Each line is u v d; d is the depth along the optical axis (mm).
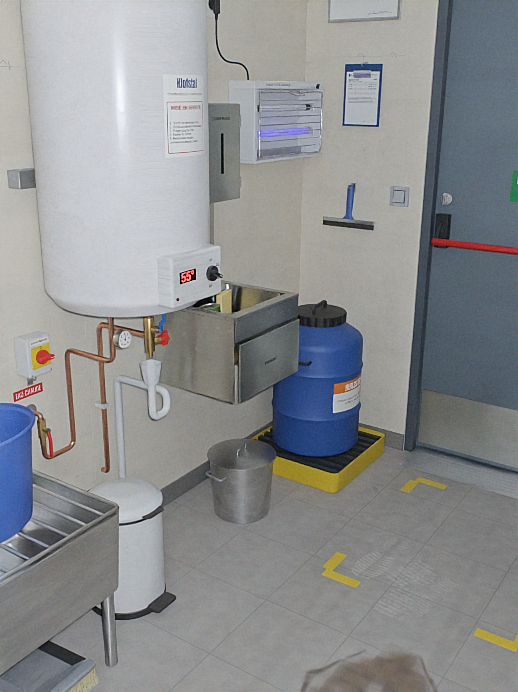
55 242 2002
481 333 3168
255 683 2101
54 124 1886
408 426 3432
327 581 2541
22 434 1804
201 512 2950
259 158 2874
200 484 3160
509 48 2814
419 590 2499
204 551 2701
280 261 3380
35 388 2329
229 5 2755
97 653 2208
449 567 2621
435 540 2778
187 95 1923
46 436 2328
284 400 3177
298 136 3285
